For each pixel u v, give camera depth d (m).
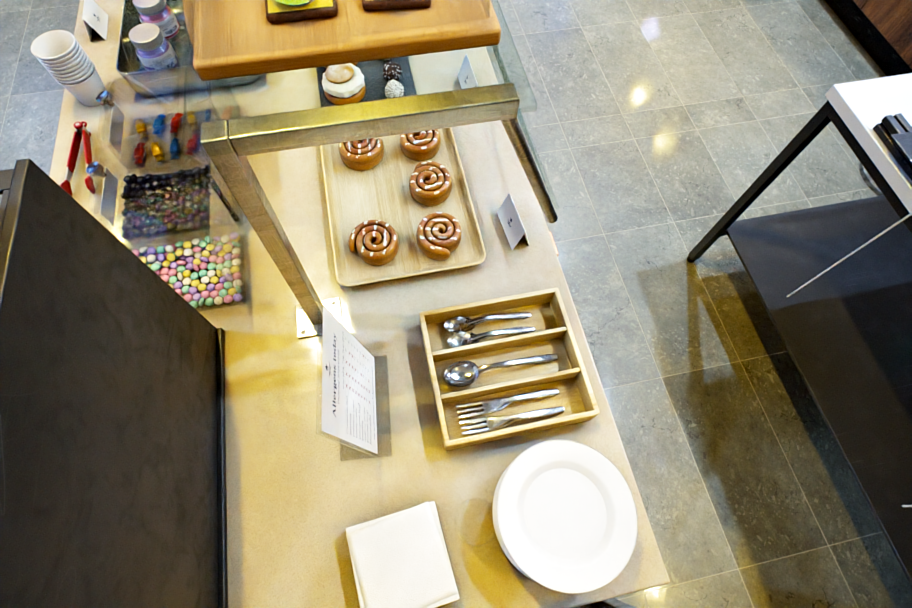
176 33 1.046
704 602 1.423
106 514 0.441
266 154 0.955
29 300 0.395
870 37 2.442
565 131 2.197
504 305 0.800
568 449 0.657
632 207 2.026
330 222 0.867
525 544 0.607
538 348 0.788
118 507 0.460
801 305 1.594
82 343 0.451
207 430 0.682
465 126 0.998
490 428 0.724
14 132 2.116
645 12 2.564
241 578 0.646
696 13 2.570
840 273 1.649
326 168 0.927
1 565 0.327
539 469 0.649
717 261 1.923
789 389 1.706
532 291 0.840
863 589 1.447
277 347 0.786
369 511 0.685
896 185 1.091
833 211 1.759
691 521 1.516
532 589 0.649
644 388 1.696
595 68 2.375
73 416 0.422
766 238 1.703
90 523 0.419
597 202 2.032
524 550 0.604
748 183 2.094
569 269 1.892
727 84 2.349
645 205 2.032
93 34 1.088
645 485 1.559
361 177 0.931
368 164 0.924
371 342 0.793
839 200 2.065
